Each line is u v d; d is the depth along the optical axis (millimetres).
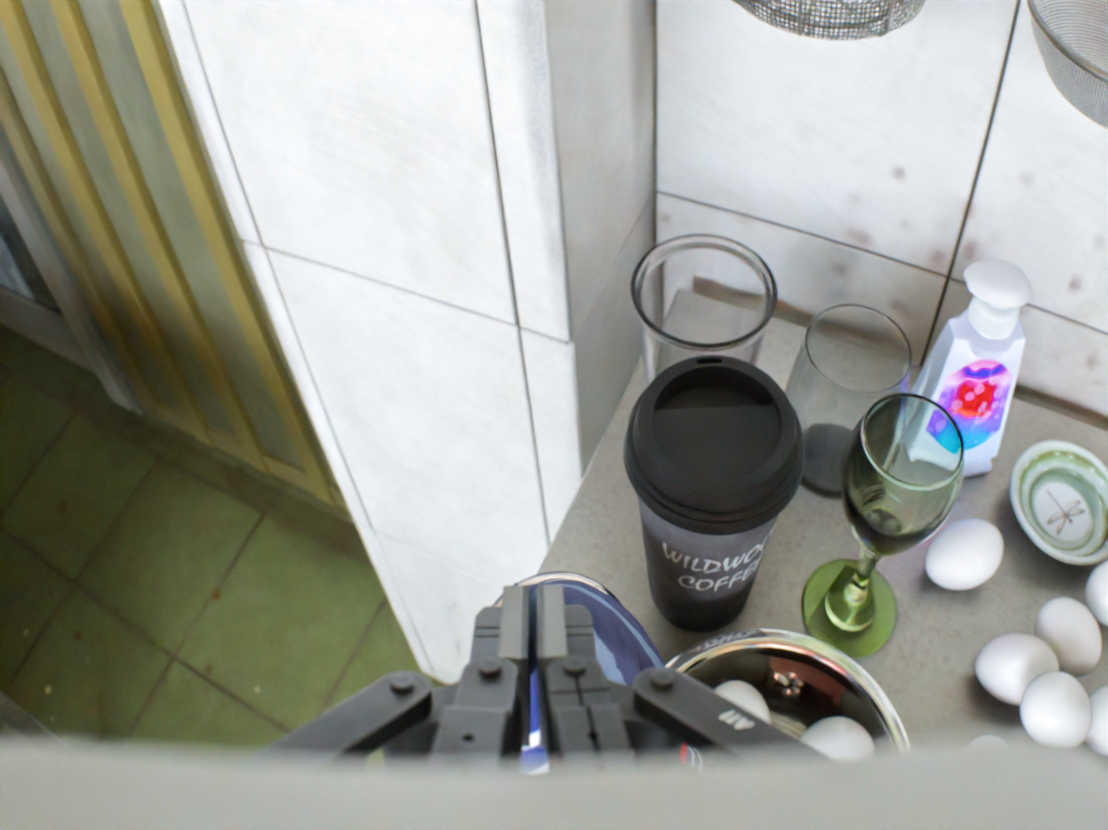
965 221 584
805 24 405
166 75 889
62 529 1510
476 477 797
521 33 439
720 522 418
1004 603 527
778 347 671
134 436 1639
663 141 658
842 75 551
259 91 559
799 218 651
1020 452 597
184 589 1423
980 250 591
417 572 1028
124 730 1264
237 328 1253
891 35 514
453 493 840
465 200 548
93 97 978
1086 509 553
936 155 558
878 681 505
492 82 471
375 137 543
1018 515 540
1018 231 564
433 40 467
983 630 518
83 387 1734
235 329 1258
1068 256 555
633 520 587
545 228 534
